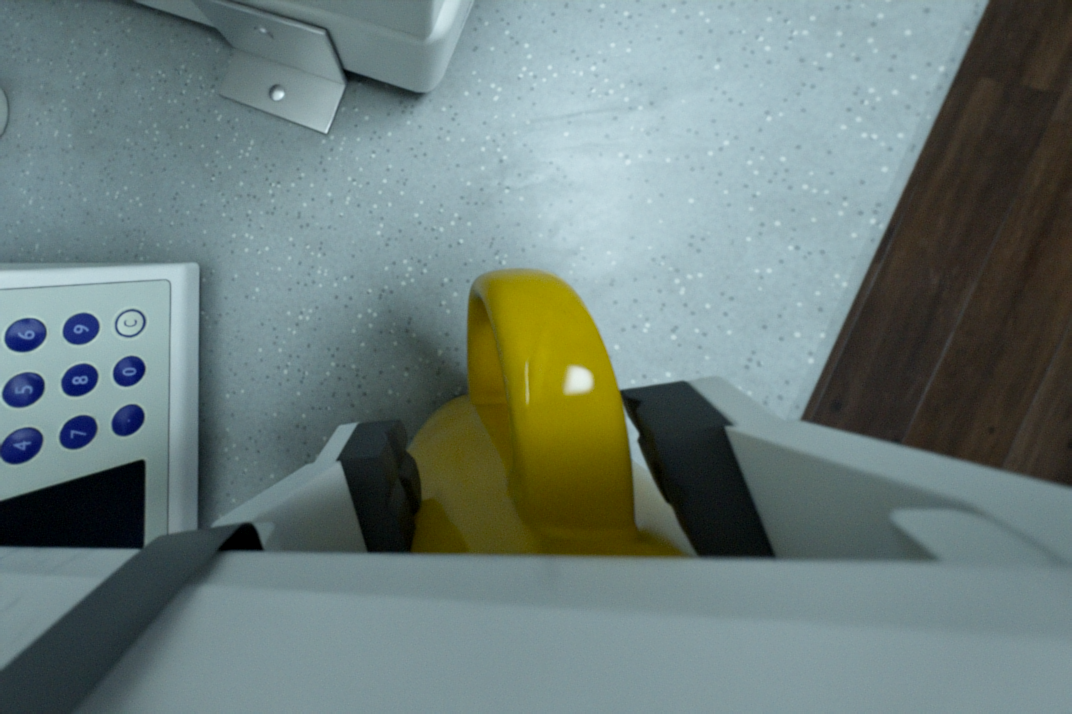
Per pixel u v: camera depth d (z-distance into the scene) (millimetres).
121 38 202
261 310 176
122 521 145
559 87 153
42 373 135
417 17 103
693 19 144
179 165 190
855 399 814
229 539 53
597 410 57
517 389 61
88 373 142
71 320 140
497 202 156
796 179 134
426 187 162
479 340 109
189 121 190
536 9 157
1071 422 740
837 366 823
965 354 779
